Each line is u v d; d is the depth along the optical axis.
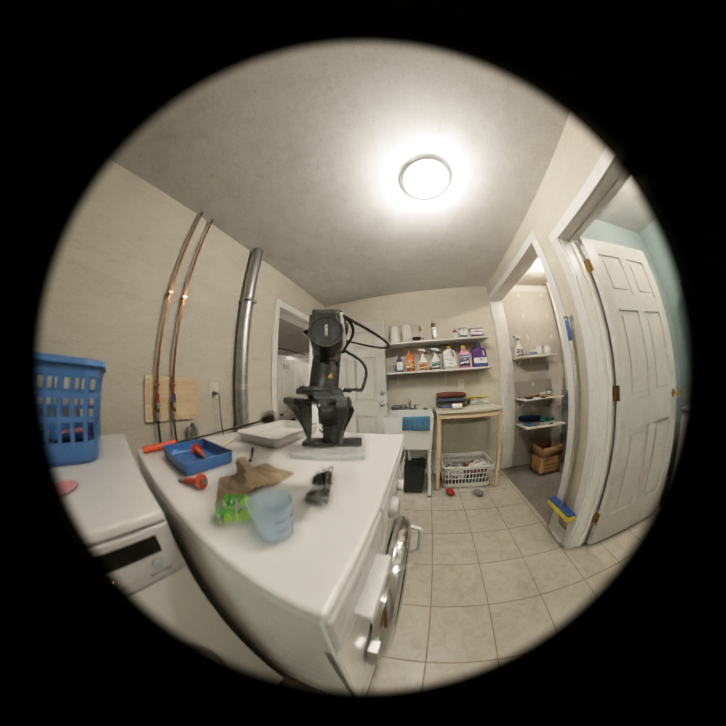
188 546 0.150
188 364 0.859
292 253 1.462
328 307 2.714
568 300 0.690
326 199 0.930
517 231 1.015
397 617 0.276
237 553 0.125
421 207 0.997
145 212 0.408
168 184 0.428
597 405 0.501
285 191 0.812
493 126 0.313
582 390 0.636
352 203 0.982
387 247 1.472
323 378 0.321
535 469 1.413
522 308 1.839
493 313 1.956
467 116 0.309
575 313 0.650
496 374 1.914
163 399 0.672
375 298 2.489
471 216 1.000
